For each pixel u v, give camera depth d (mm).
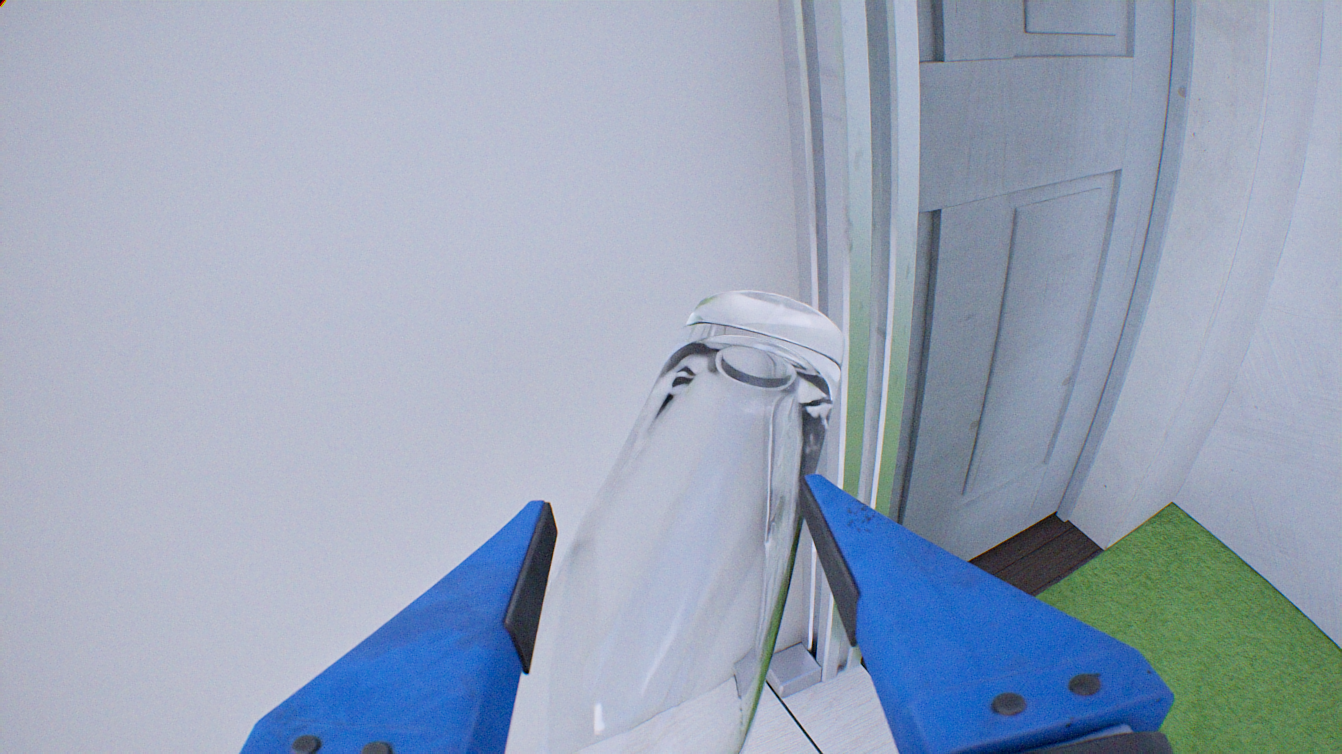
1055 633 93
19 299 136
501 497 264
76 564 191
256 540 225
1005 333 898
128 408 174
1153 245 906
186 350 175
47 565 184
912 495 1030
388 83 159
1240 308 916
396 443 229
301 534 233
